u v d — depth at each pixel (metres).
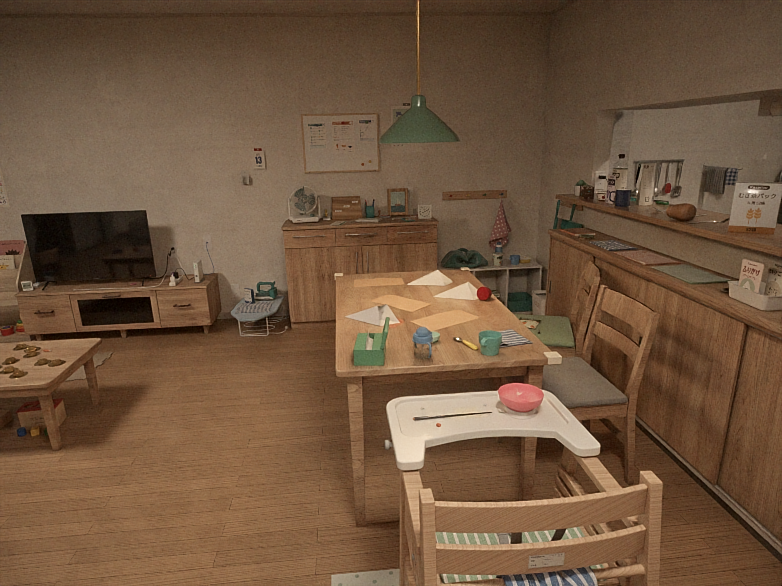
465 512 0.949
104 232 3.917
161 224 4.206
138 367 3.532
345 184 4.251
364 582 1.763
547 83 4.161
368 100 4.080
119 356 3.725
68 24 3.738
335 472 2.357
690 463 2.223
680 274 2.324
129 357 3.703
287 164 4.162
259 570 1.826
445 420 1.413
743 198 1.991
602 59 3.296
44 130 3.924
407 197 4.253
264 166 4.132
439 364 1.803
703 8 2.383
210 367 3.503
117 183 4.083
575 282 3.238
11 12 3.640
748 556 1.834
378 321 2.196
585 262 2.913
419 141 2.053
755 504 1.897
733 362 1.946
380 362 1.801
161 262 4.294
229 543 1.953
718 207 4.616
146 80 3.891
